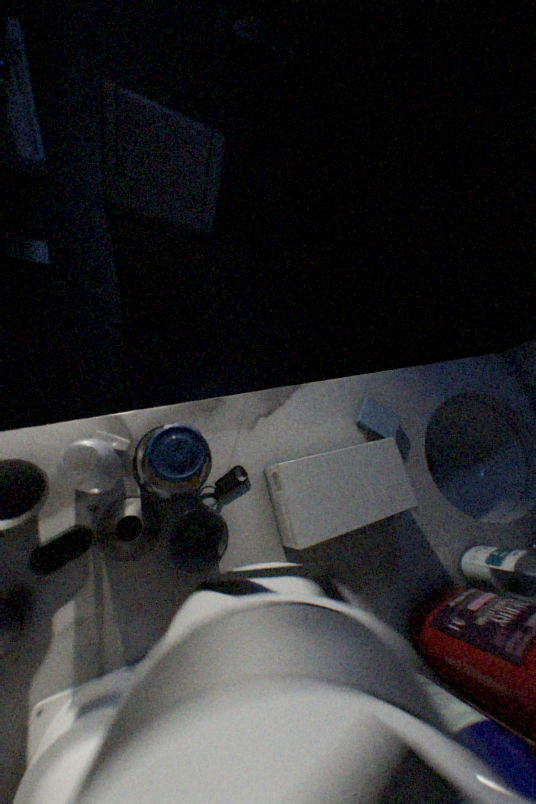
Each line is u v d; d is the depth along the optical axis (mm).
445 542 586
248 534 461
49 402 1264
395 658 57
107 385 1369
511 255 850
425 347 1133
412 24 1111
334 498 457
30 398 1244
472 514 750
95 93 1929
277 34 1365
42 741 298
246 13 2067
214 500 460
